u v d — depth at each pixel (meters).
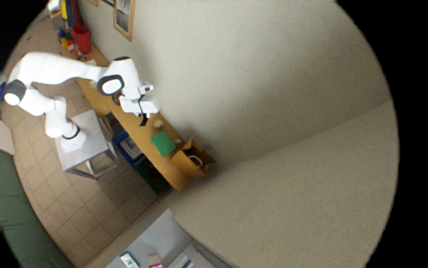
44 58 0.206
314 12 0.137
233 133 0.617
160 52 0.587
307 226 0.166
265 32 0.266
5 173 0.600
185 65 0.547
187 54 0.498
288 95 0.341
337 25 0.115
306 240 0.147
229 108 0.543
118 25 0.615
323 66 0.215
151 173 1.418
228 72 0.438
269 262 0.166
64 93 1.473
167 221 0.718
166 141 0.863
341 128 0.245
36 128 1.177
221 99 0.542
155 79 0.767
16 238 0.376
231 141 0.659
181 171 0.925
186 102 0.712
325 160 0.237
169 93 0.764
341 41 0.135
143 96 0.576
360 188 0.116
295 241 0.163
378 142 0.111
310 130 0.347
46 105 0.390
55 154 1.254
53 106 0.451
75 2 0.552
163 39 0.516
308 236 0.150
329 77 0.219
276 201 0.282
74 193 1.253
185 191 1.063
